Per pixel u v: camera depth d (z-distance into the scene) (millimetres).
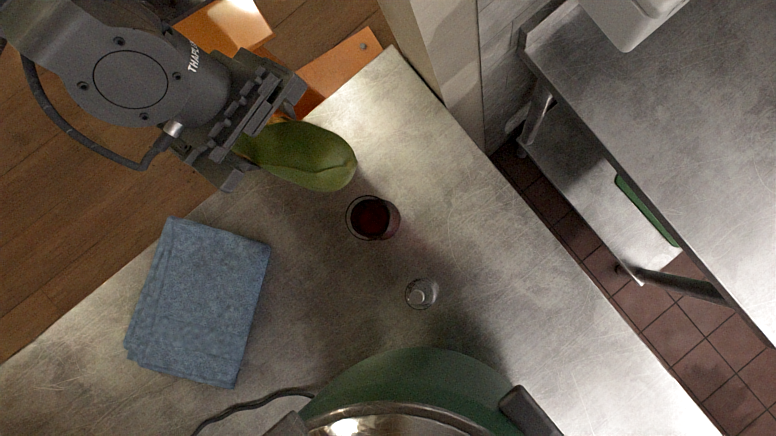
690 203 745
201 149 382
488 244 744
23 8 262
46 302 1641
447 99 742
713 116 747
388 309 743
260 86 385
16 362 742
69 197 1645
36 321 1641
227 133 380
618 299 1642
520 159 1647
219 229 741
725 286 744
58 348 742
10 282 1642
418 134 746
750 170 746
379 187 745
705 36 748
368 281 744
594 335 743
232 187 397
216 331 726
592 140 773
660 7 481
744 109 747
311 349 742
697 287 987
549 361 742
